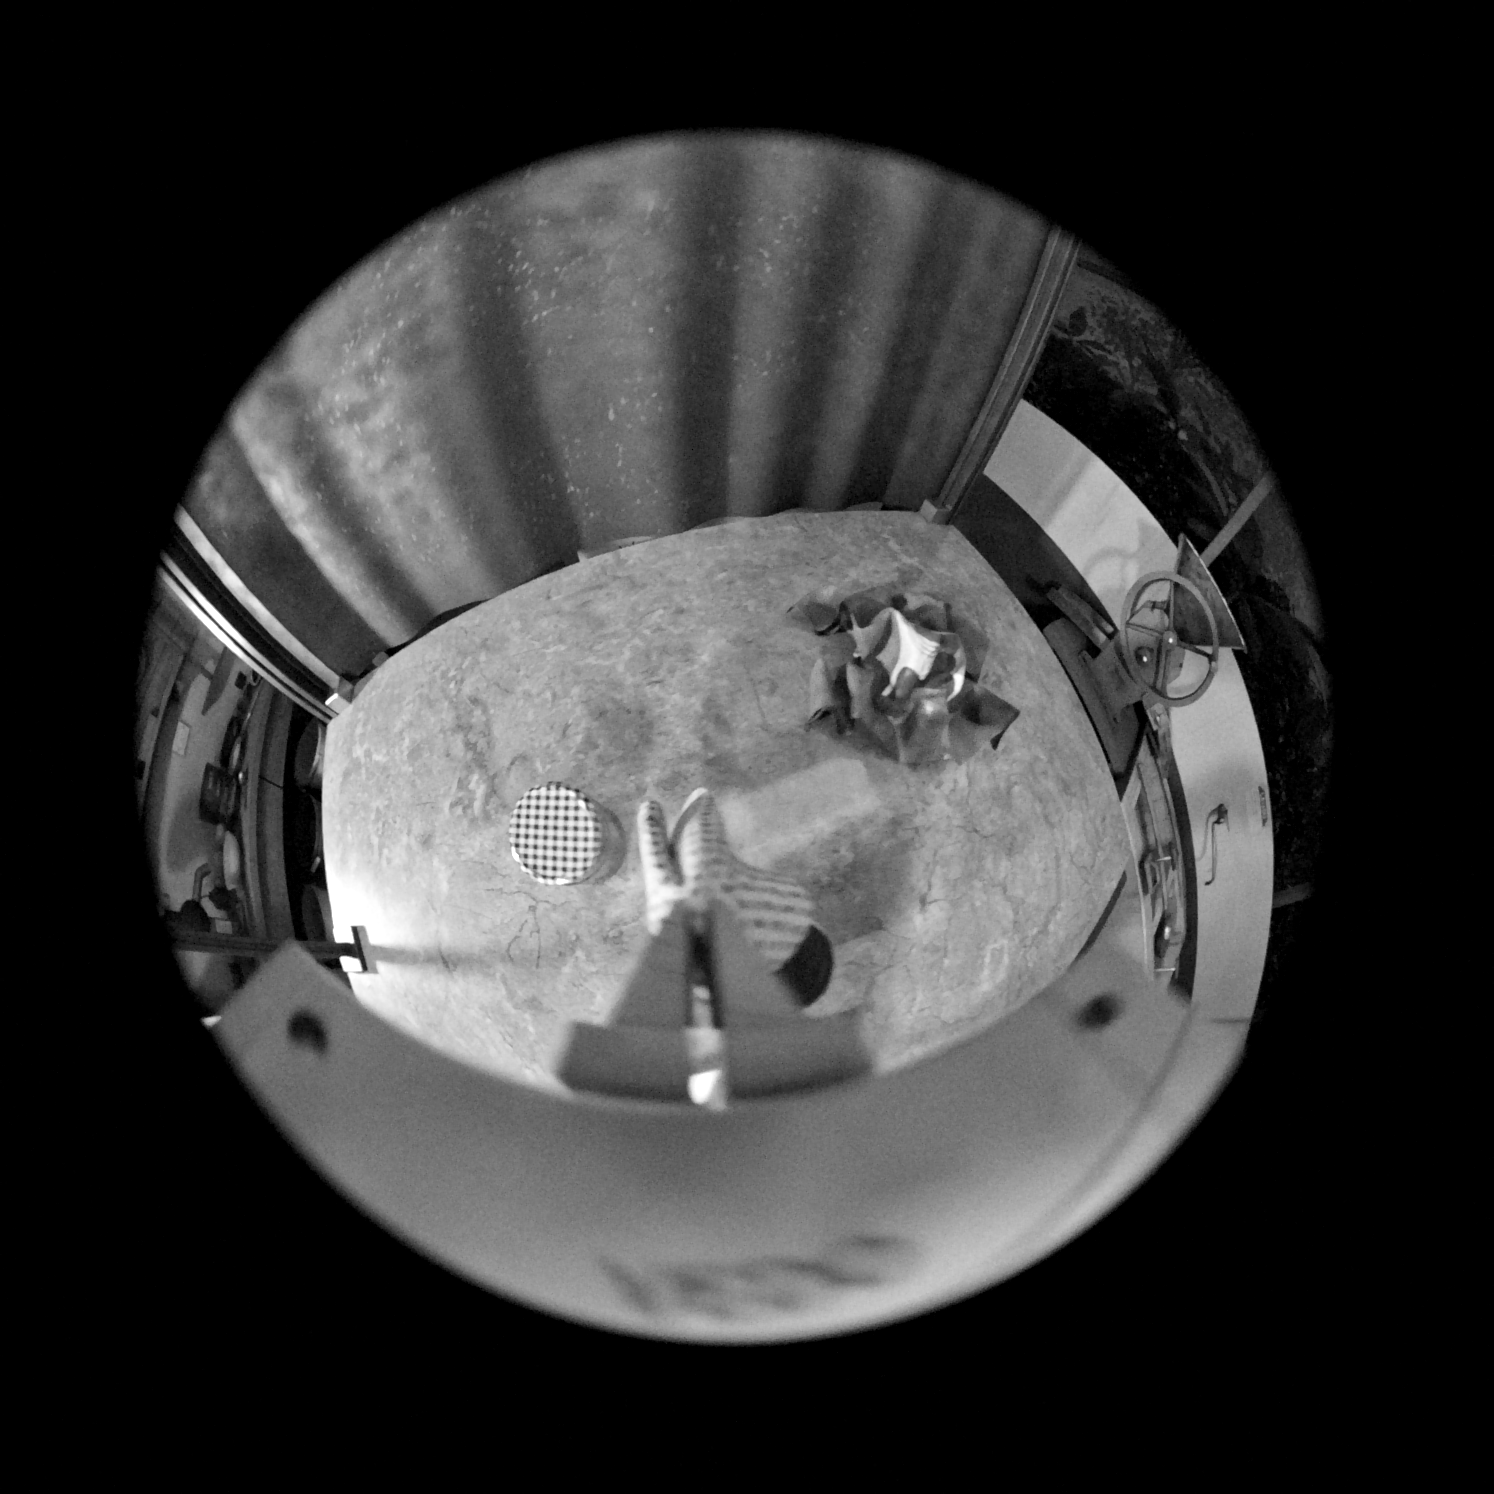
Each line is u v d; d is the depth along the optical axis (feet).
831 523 1.513
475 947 0.724
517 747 0.975
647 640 1.151
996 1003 0.741
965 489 1.416
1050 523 2.821
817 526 1.487
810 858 0.930
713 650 1.154
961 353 0.639
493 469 0.736
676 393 0.771
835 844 0.949
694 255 0.252
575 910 0.820
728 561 1.328
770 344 0.658
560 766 0.967
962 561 1.558
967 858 0.950
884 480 1.521
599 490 1.087
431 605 1.091
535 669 1.081
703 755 1.018
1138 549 1.610
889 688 1.023
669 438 0.938
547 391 0.612
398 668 1.040
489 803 0.899
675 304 0.432
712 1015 0.176
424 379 0.276
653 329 0.509
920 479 1.495
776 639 1.192
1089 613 2.558
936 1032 0.716
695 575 1.283
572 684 1.070
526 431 0.704
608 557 1.302
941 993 0.774
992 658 1.289
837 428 1.103
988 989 0.767
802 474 1.339
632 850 0.901
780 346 0.666
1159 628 1.345
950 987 0.781
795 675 1.143
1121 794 1.871
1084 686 2.402
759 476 1.251
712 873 0.314
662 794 0.966
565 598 1.205
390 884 0.729
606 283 0.295
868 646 1.002
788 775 1.015
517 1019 0.656
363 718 0.936
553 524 1.120
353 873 0.696
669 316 0.473
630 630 1.163
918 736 1.008
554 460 0.878
